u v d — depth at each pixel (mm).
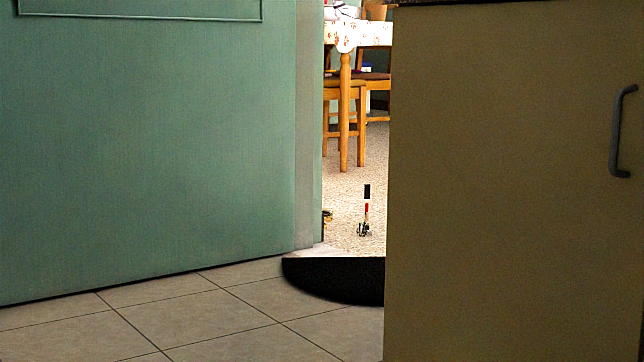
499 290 1045
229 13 2089
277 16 2184
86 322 1770
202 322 1779
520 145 989
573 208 929
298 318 1812
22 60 1781
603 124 883
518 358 1027
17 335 1688
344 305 1904
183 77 2036
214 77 2093
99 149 1928
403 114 1178
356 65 4961
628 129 856
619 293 886
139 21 1938
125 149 1970
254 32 2146
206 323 1773
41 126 1832
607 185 886
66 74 1848
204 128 2099
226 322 1781
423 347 1191
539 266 982
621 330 889
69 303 1895
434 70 1110
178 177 2074
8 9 1745
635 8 835
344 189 3395
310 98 2341
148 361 1561
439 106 1109
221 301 1922
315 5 2344
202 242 2152
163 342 1659
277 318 1810
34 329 1724
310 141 2367
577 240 929
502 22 995
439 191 1126
